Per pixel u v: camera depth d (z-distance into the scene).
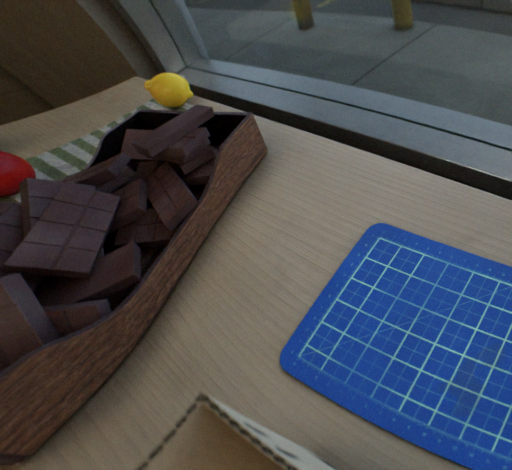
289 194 0.438
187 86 0.568
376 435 0.274
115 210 0.330
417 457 0.265
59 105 1.446
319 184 0.448
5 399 0.220
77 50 0.837
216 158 0.394
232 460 0.176
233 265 0.370
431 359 0.315
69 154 0.493
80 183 0.346
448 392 0.298
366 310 0.342
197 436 0.151
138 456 0.239
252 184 0.449
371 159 0.476
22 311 0.247
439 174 0.594
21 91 1.442
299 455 0.179
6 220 0.281
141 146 0.347
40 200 0.296
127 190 0.352
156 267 0.315
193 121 0.391
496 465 0.261
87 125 0.558
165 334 0.309
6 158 0.416
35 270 0.267
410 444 0.271
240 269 0.367
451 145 0.587
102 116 0.579
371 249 0.386
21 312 0.246
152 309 0.312
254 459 0.194
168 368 0.287
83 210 0.307
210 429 0.158
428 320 0.339
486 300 0.353
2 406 0.220
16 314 0.246
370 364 0.310
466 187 0.446
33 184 0.298
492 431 0.278
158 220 0.362
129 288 0.329
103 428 0.251
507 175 0.547
